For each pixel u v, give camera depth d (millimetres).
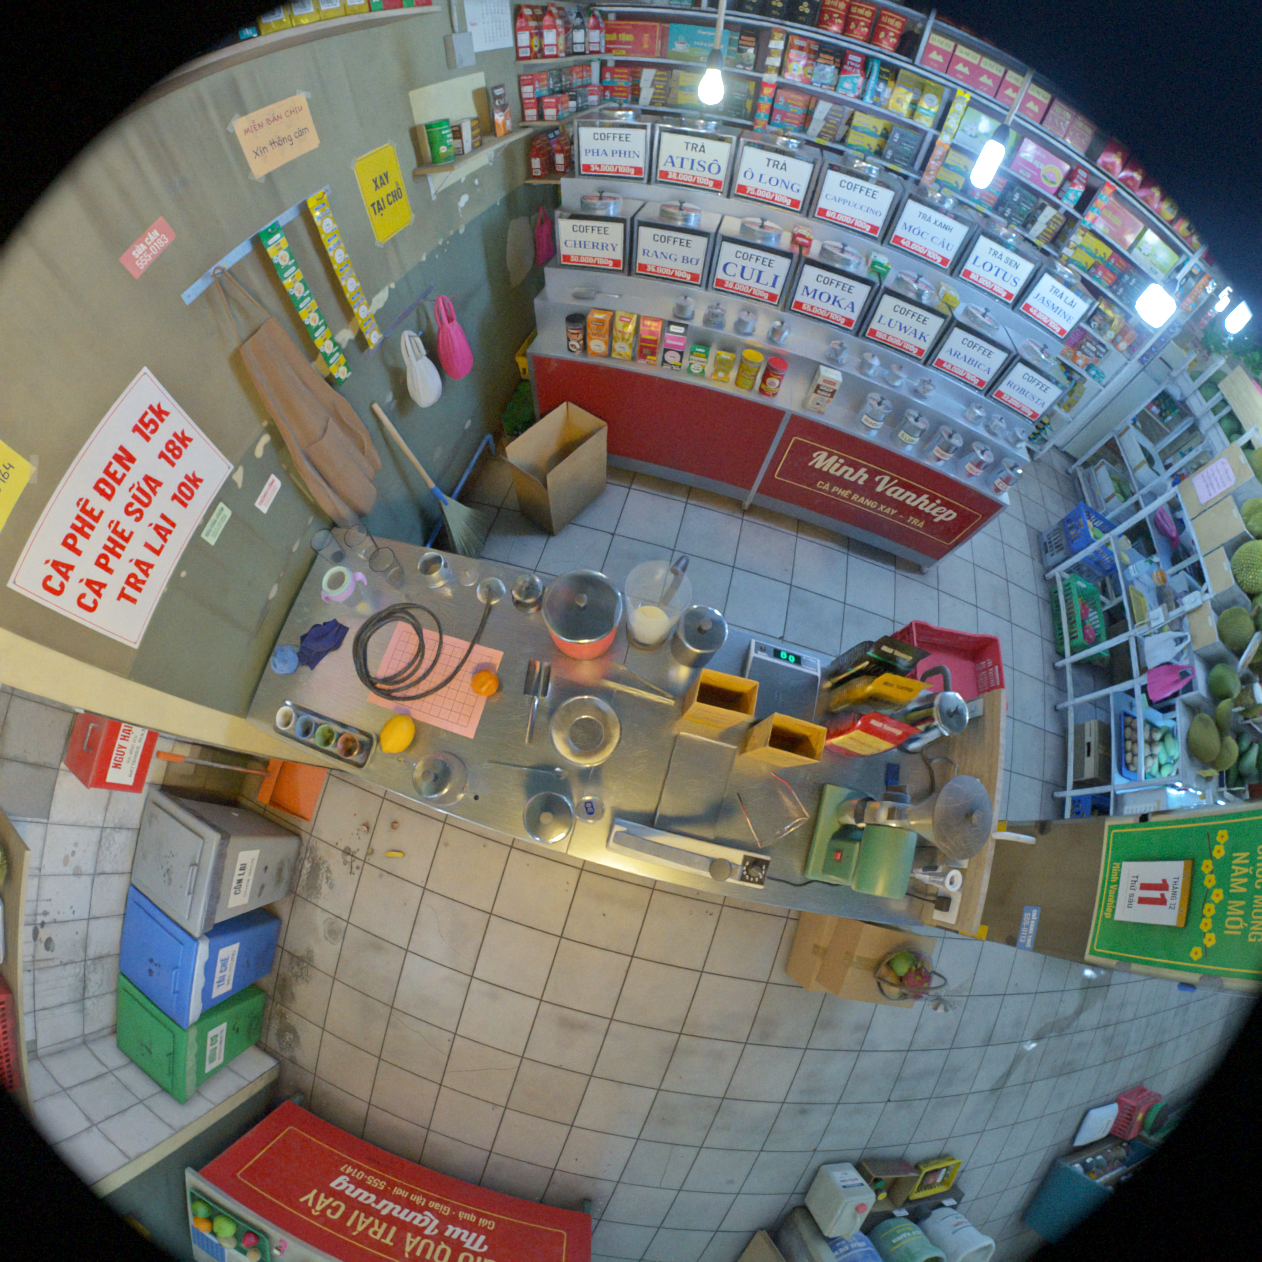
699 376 1596
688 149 1001
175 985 963
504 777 1018
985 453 1374
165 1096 790
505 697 1072
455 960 1619
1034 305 988
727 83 1145
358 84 495
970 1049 1417
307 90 407
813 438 1652
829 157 910
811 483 1894
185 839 1129
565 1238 971
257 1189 690
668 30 941
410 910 1675
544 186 1576
